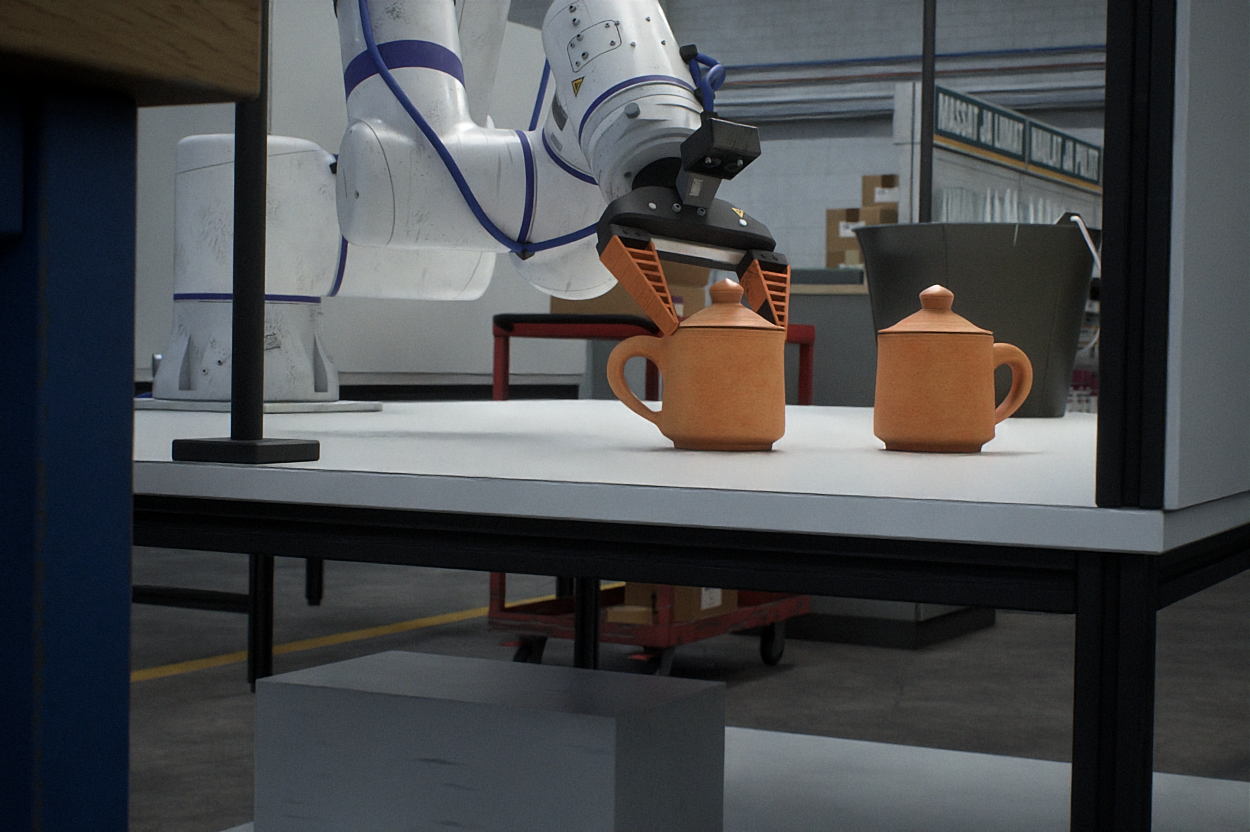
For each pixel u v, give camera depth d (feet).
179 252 7.093
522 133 5.348
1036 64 46.681
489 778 6.141
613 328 15.024
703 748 6.503
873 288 8.417
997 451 4.819
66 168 2.091
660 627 14.871
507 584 22.816
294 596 21.308
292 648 17.518
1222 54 3.070
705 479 3.434
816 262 49.326
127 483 2.185
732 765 9.025
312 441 3.792
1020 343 8.113
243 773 12.248
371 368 16.164
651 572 3.284
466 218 5.231
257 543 3.640
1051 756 13.255
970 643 18.626
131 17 2.037
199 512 3.698
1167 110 2.869
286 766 6.482
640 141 4.873
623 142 4.887
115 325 2.162
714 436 4.522
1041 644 18.647
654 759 6.185
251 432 3.743
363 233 5.192
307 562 20.556
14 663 2.094
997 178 23.493
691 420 4.539
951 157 22.073
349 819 6.375
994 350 4.834
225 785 11.897
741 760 9.143
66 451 2.103
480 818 6.157
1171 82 2.867
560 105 5.186
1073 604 2.975
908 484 3.396
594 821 5.980
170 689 15.263
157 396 7.078
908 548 3.086
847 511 3.095
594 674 6.765
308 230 7.055
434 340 16.932
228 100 2.213
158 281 15.506
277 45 15.018
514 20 53.280
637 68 4.997
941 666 17.159
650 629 14.911
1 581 2.101
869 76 48.373
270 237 7.009
